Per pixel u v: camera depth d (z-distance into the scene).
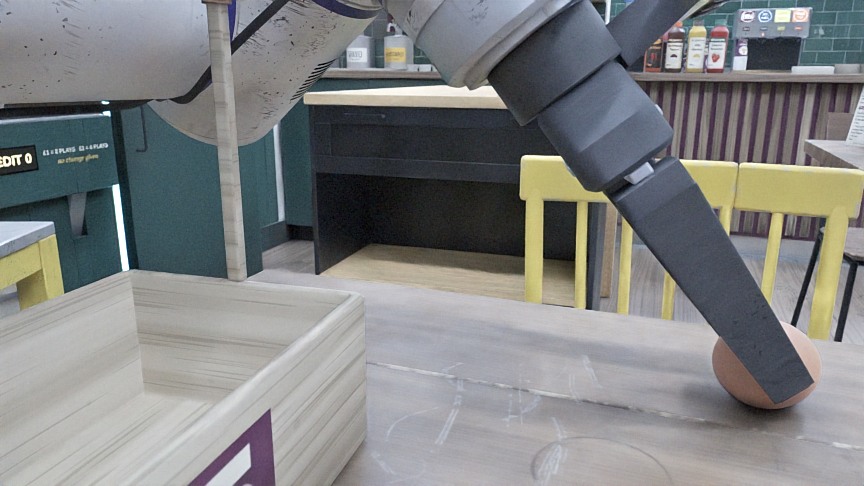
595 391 0.346
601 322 0.443
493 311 0.462
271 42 0.335
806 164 3.225
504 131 1.545
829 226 0.788
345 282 0.523
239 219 0.291
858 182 0.767
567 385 0.353
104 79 0.281
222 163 0.284
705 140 3.335
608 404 0.334
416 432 0.306
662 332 0.426
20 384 0.258
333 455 0.264
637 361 0.383
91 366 0.293
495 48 0.287
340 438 0.270
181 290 0.306
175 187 2.045
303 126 3.395
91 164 1.633
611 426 0.312
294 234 3.665
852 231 2.004
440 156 1.608
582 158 0.279
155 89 0.309
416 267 1.853
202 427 0.178
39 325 0.265
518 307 0.470
